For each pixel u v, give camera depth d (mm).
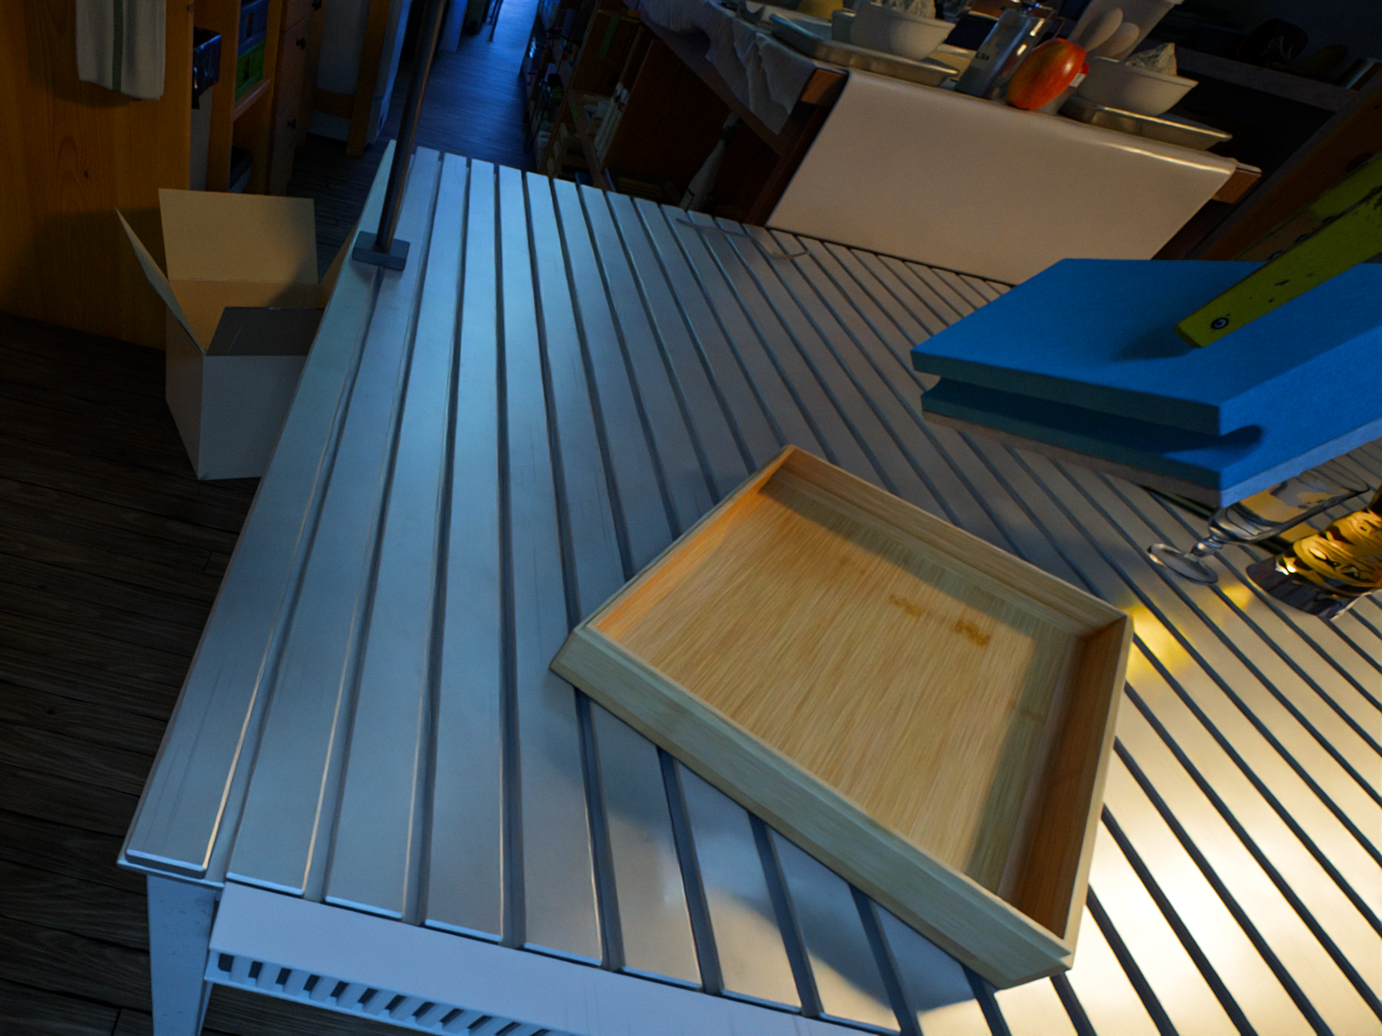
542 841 334
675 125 2263
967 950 322
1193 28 2140
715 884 334
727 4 1643
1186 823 407
